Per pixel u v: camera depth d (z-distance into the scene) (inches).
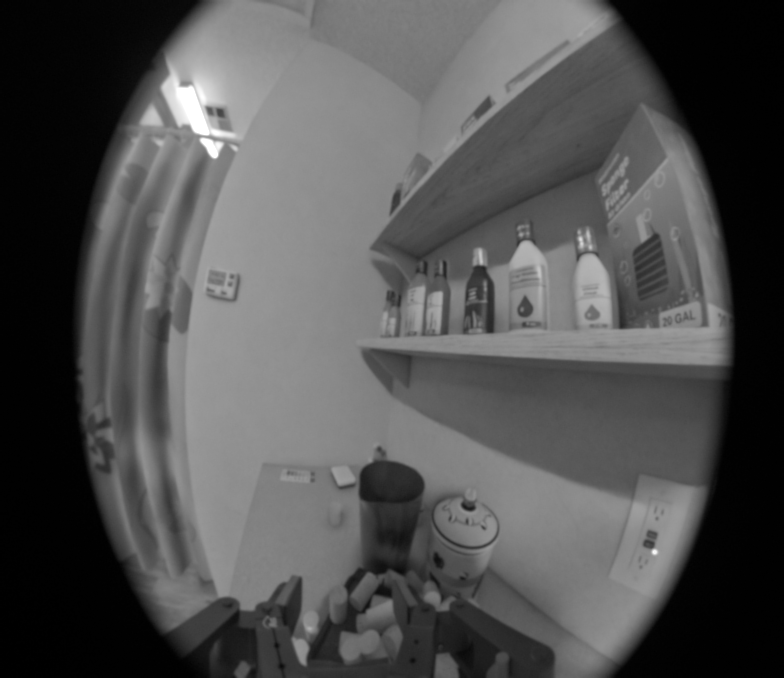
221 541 13.90
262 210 19.39
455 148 10.52
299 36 17.52
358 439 27.93
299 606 2.29
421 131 33.53
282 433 21.54
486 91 16.12
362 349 28.54
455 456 17.47
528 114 6.39
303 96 20.35
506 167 10.45
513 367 13.34
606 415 6.53
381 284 30.28
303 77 19.62
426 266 19.63
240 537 15.87
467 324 12.56
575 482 7.40
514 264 8.71
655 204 2.23
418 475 22.25
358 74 25.81
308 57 19.26
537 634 4.65
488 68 15.34
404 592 2.82
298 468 21.06
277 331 21.58
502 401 13.84
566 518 7.21
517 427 12.22
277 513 12.84
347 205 26.70
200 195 13.95
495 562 10.67
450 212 17.12
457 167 11.92
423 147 31.60
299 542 11.04
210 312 15.96
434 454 20.28
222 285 16.20
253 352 19.64
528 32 8.55
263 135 17.76
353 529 14.48
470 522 9.34
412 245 24.55
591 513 5.91
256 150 17.55
